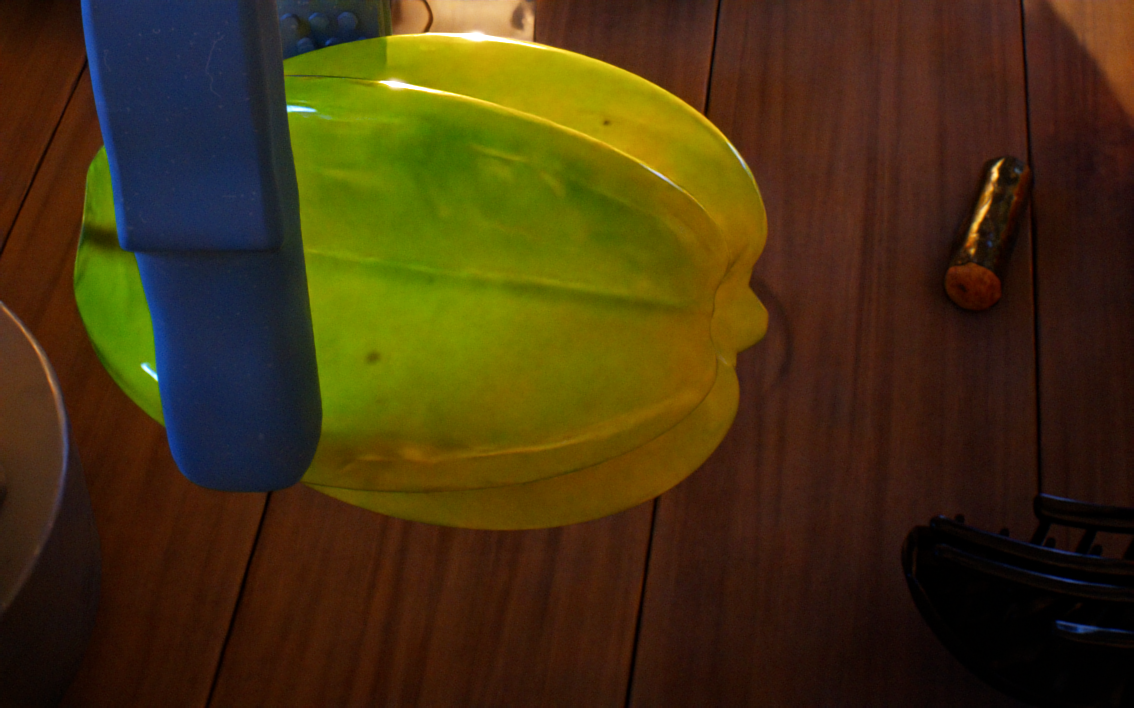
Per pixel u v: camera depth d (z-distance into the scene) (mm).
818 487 493
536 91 294
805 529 483
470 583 478
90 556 469
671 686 453
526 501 283
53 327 547
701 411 271
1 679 430
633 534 486
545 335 263
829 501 489
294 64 313
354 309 272
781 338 530
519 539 487
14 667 433
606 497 279
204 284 236
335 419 262
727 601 469
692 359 261
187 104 222
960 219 558
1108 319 527
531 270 268
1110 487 486
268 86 223
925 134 585
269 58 224
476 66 300
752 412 512
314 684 459
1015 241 538
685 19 630
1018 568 428
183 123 224
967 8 626
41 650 442
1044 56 607
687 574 476
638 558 481
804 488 493
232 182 227
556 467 256
